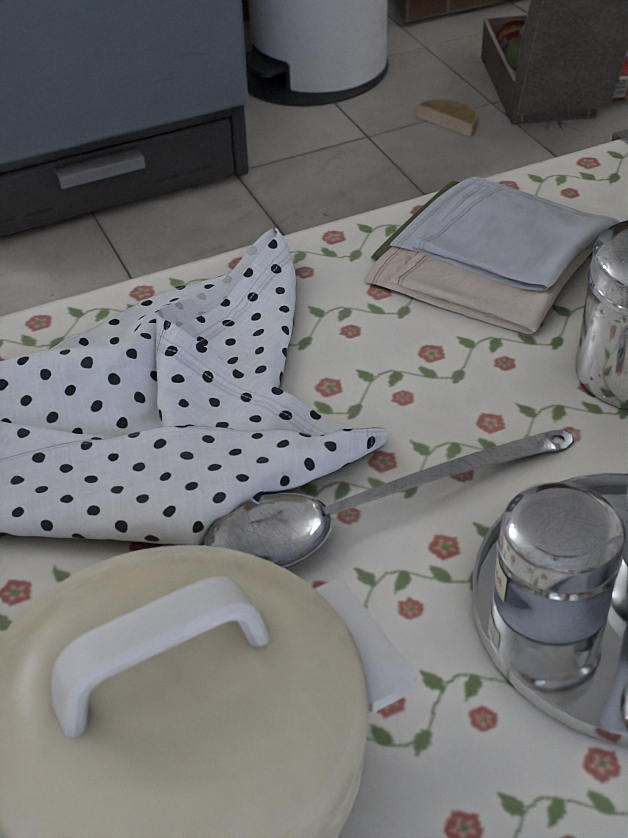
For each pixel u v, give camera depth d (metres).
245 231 2.260
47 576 0.677
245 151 2.344
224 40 2.144
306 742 0.483
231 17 2.122
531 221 0.897
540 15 2.222
